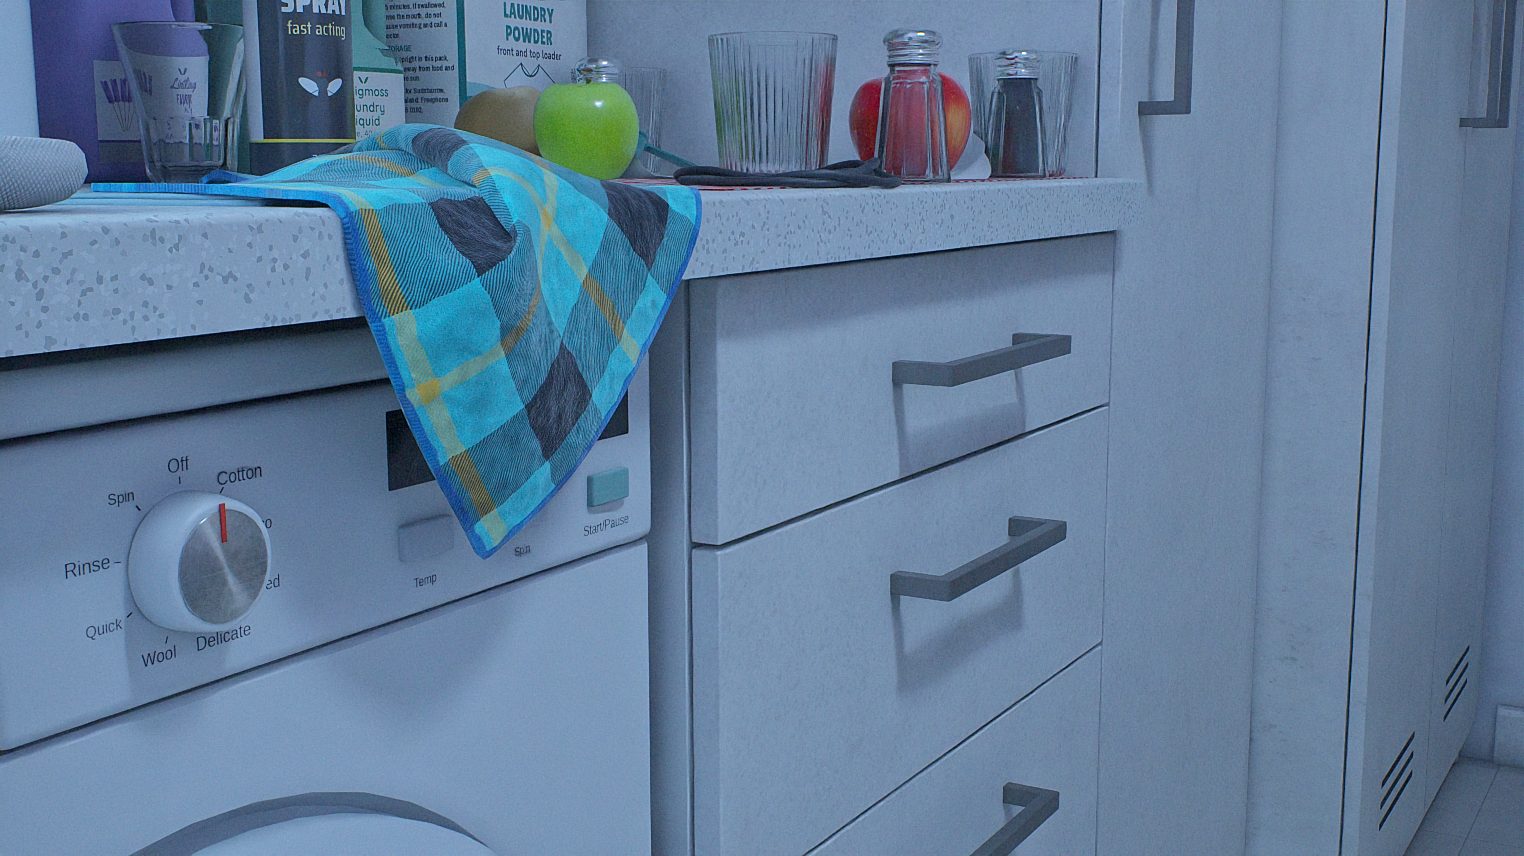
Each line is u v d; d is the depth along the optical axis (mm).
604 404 726
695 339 865
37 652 558
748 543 900
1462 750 2643
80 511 569
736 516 887
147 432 591
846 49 1460
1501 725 2598
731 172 971
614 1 1572
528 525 772
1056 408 1279
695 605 888
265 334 661
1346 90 1736
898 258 1028
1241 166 1667
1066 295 1279
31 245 489
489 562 756
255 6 1018
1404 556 1944
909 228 985
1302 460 1810
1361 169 1739
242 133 1270
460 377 635
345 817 671
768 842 945
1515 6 2083
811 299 938
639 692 876
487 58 1414
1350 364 1772
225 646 628
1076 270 1293
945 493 1115
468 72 1391
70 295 501
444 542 723
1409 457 1921
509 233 654
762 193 846
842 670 1007
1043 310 1241
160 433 595
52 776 572
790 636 948
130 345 623
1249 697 1863
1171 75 1455
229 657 630
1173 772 1629
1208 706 1720
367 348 682
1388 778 1969
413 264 612
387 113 1340
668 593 893
